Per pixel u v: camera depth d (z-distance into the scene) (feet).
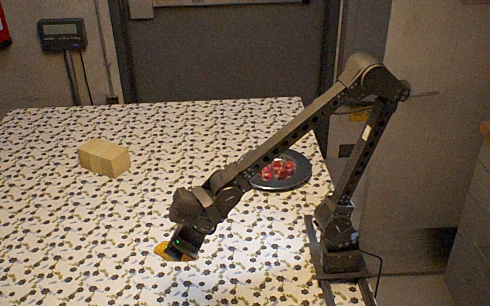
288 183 5.404
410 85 5.902
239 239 4.781
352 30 8.555
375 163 6.496
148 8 8.907
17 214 5.189
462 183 6.715
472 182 6.145
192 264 4.515
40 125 6.825
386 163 6.501
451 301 7.229
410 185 6.708
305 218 4.918
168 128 6.665
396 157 6.454
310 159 5.938
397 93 3.461
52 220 5.092
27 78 9.369
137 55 9.557
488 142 5.734
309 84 9.992
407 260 7.465
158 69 9.724
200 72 9.784
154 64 9.666
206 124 6.733
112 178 5.704
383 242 7.252
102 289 4.288
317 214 4.110
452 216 7.026
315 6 9.146
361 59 3.400
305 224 4.904
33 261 4.597
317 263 4.368
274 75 9.864
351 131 10.204
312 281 4.306
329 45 9.149
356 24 8.486
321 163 5.859
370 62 3.333
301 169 5.631
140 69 9.713
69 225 5.019
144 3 8.857
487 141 5.756
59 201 5.361
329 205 3.989
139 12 8.941
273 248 4.665
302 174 5.543
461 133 6.285
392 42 5.606
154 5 8.947
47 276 4.433
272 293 4.204
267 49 9.568
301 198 5.301
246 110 7.051
